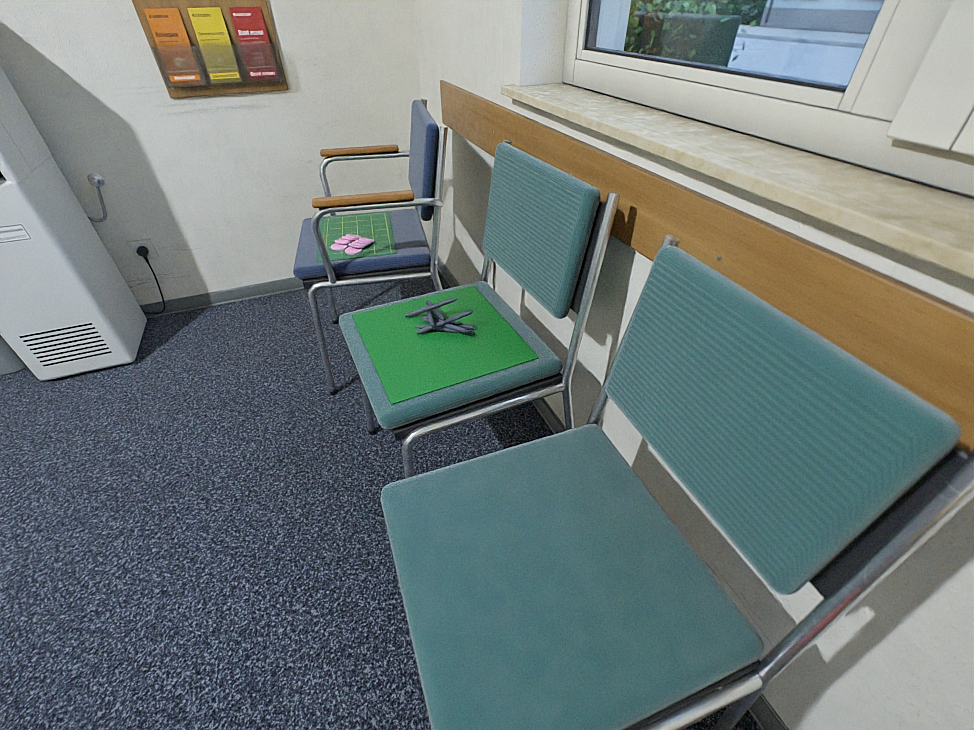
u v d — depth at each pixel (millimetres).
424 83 1842
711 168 636
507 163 1018
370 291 2180
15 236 1385
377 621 1038
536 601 606
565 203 856
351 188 2032
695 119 832
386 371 972
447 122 1659
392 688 938
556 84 1157
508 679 538
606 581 626
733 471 545
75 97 1527
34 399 1616
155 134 1663
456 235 1958
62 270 1483
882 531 437
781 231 594
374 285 2225
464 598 610
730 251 670
